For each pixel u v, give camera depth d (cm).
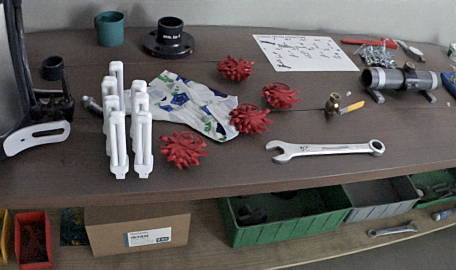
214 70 101.1
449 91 117.9
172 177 72.2
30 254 115.4
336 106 91.4
